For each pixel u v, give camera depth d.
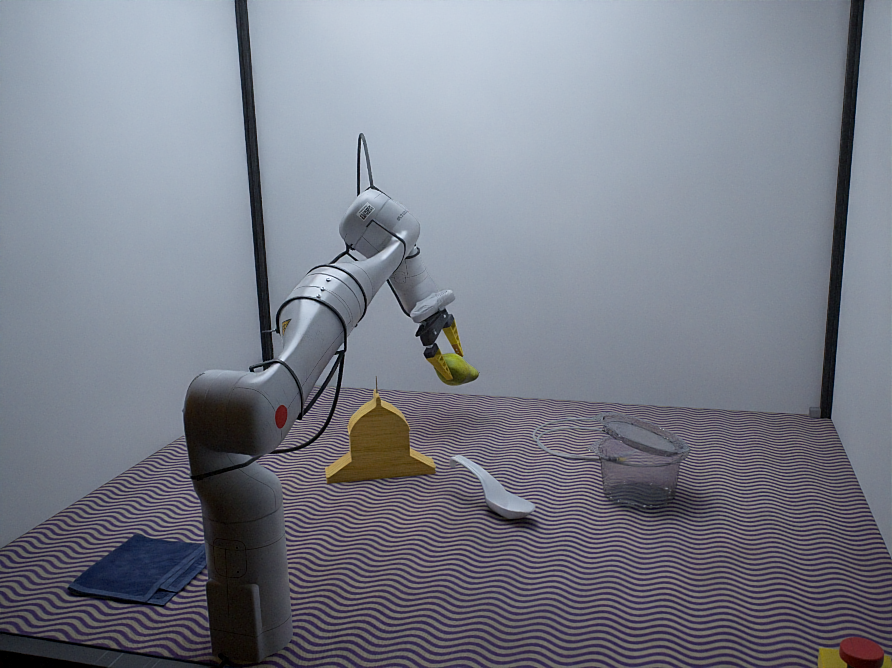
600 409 1.846
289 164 1.957
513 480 1.495
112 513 1.408
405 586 1.163
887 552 1.219
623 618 1.076
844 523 1.308
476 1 1.767
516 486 1.471
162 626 1.085
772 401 1.794
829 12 1.605
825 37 1.616
